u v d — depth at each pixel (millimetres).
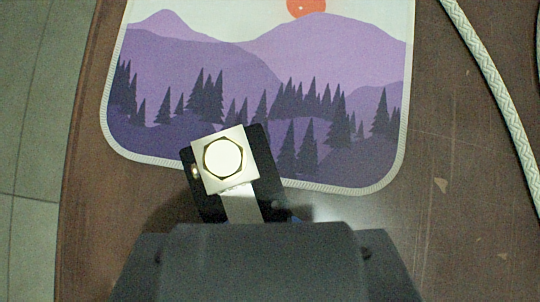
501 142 244
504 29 256
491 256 234
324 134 234
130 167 228
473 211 237
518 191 241
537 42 251
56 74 1123
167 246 88
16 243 1047
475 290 230
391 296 106
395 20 247
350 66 241
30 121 1099
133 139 227
